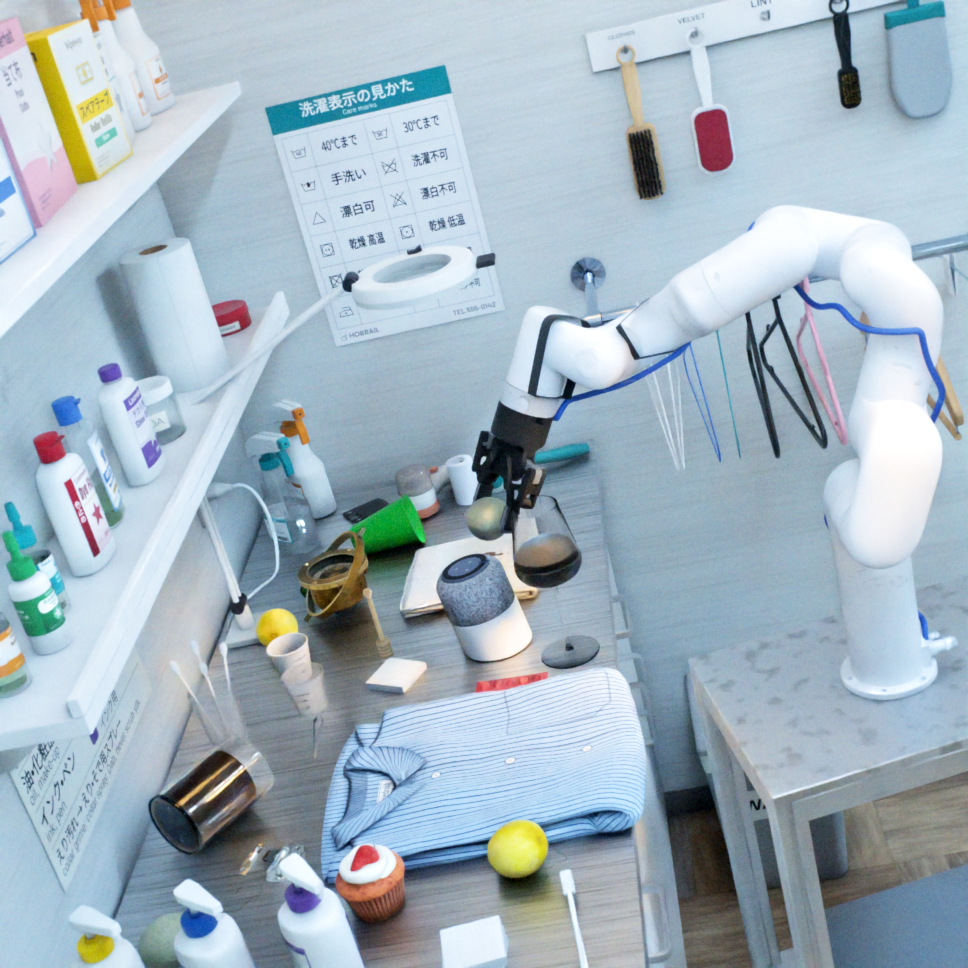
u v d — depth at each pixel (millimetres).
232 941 1414
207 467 1804
